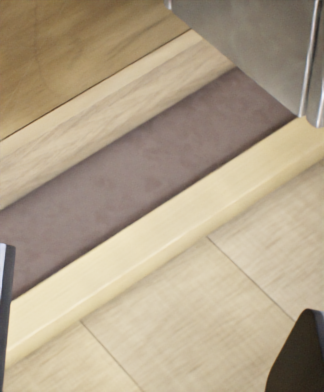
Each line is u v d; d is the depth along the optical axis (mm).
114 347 2073
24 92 509
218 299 2119
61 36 500
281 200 2247
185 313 2106
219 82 2403
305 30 433
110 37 522
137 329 2093
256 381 2013
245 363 2036
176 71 2305
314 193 2251
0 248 175
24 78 503
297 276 2139
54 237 2192
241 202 2206
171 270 2165
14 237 2198
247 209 2239
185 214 2173
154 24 536
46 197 2251
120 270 2106
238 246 2188
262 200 2250
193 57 2310
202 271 2159
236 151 2289
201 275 2154
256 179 2212
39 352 2077
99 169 2284
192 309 2110
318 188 2258
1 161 2141
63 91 526
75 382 2036
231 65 2418
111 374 2041
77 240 2184
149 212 2212
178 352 2058
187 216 2170
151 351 2063
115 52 531
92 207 2229
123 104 2266
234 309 2104
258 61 472
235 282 2139
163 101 2347
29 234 2200
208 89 2394
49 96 522
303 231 2199
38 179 2253
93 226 2201
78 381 2037
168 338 2077
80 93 536
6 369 2061
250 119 2337
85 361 2060
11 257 174
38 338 2060
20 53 490
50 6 483
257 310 2100
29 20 480
